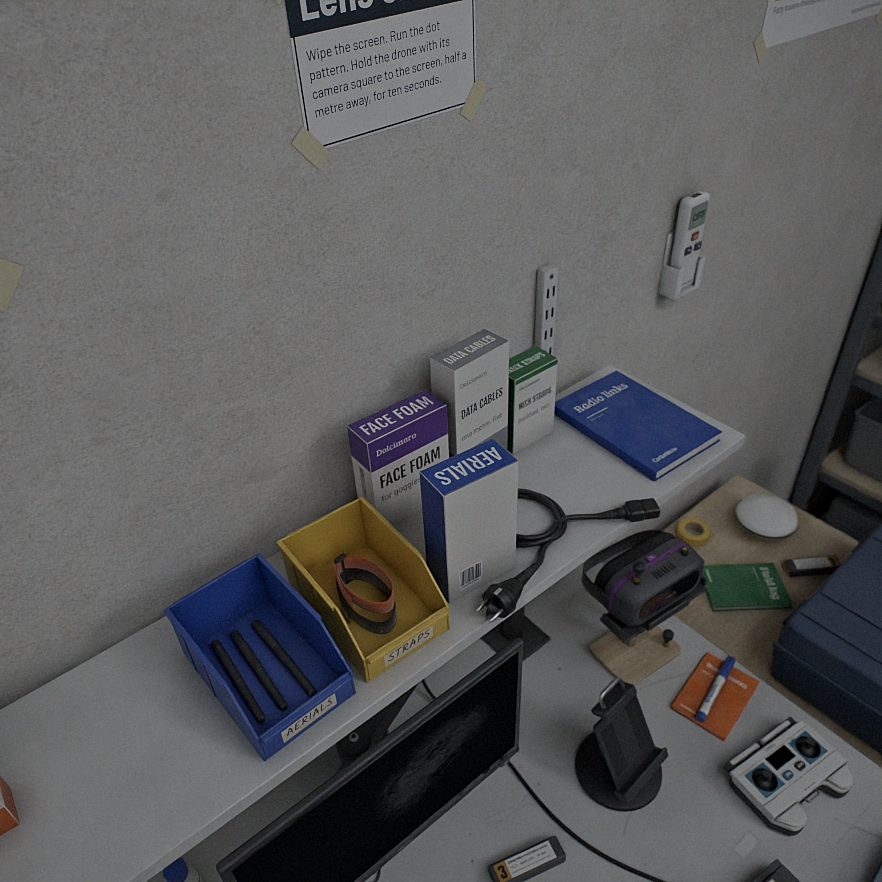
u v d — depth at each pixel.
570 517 0.909
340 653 0.727
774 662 1.303
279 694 0.740
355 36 0.686
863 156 1.458
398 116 0.755
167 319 0.701
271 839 0.695
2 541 0.701
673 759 1.160
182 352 0.727
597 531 0.904
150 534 0.805
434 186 0.827
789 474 2.095
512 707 0.904
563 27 0.837
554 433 1.051
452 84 0.778
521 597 0.834
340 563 0.825
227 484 0.839
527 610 1.390
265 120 0.671
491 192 0.885
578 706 1.236
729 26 1.018
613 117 0.957
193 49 0.606
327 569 0.872
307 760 0.712
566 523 0.909
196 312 0.716
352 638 0.736
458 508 0.751
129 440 0.735
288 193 0.719
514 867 1.032
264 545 0.921
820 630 1.226
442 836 1.087
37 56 0.542
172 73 0.604
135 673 0.780
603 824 1.090
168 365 0.724
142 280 0.669
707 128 1.095
